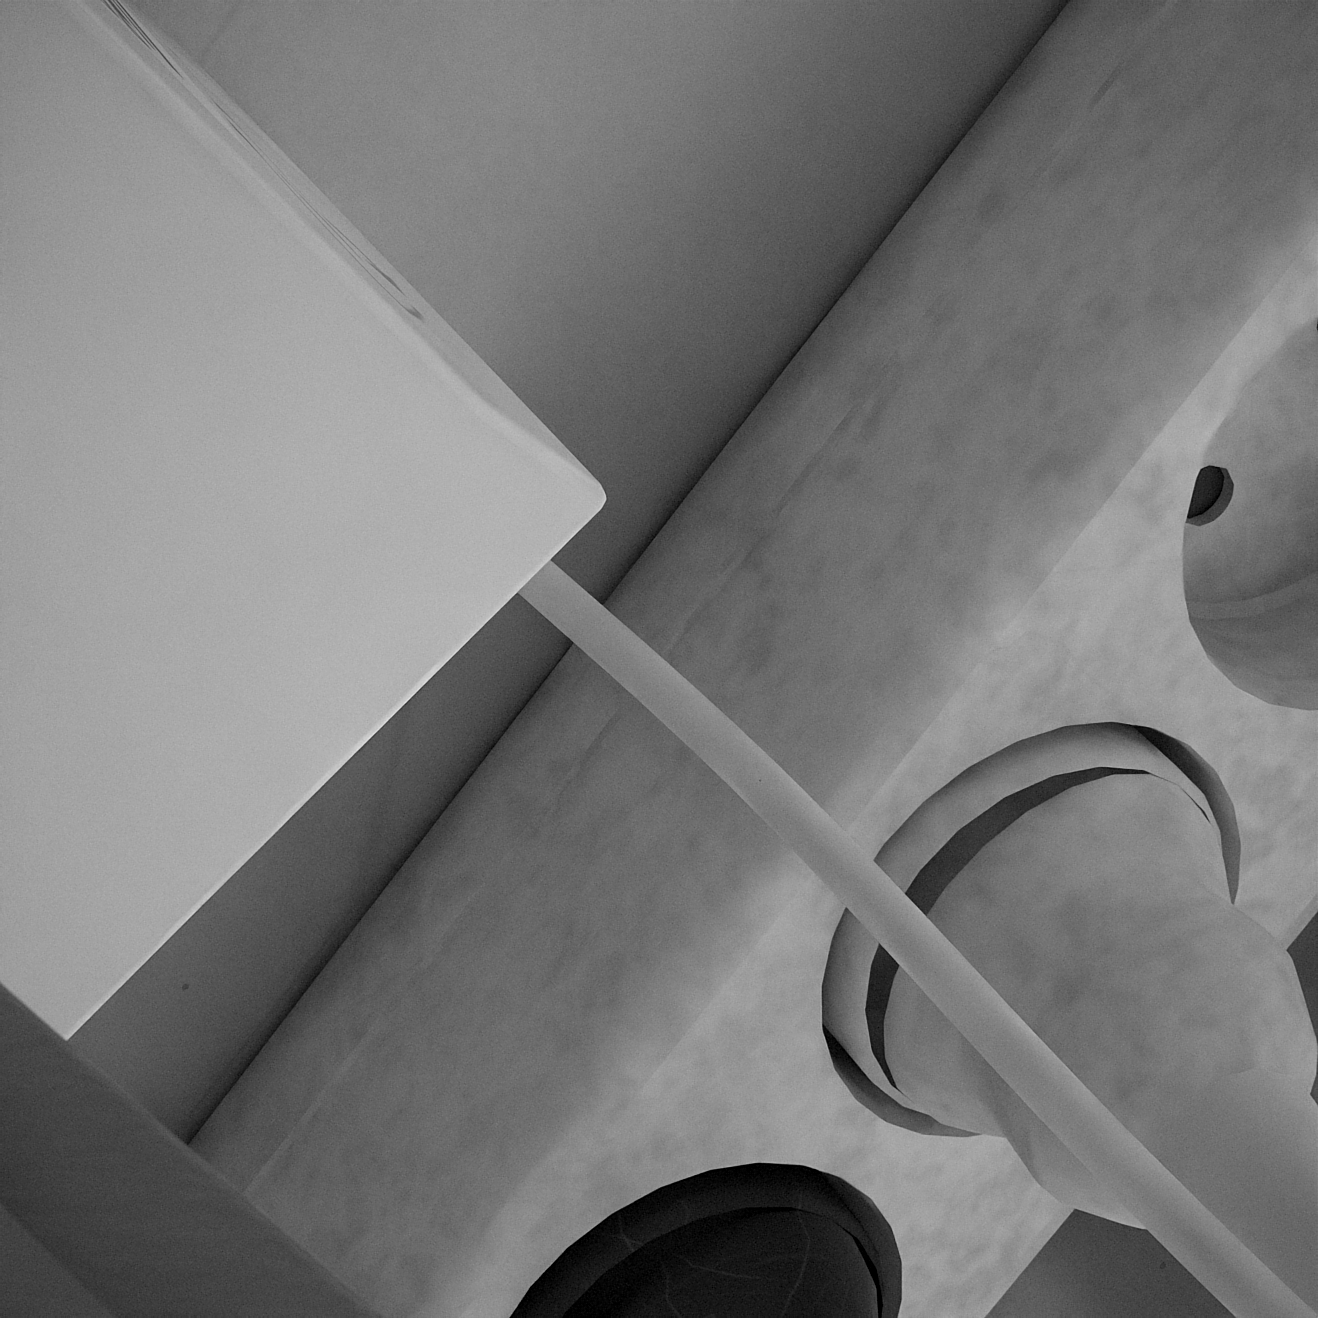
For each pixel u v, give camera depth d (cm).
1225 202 26.8
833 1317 28.3
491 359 28.7
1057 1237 37.2
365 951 30.3
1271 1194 25.4
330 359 16.4
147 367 16.0
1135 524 27.2
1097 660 27.7
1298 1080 26.4
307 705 17.3
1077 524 27.0
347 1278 28.6
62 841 17.1
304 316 16.3
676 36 28.0
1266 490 29.9
